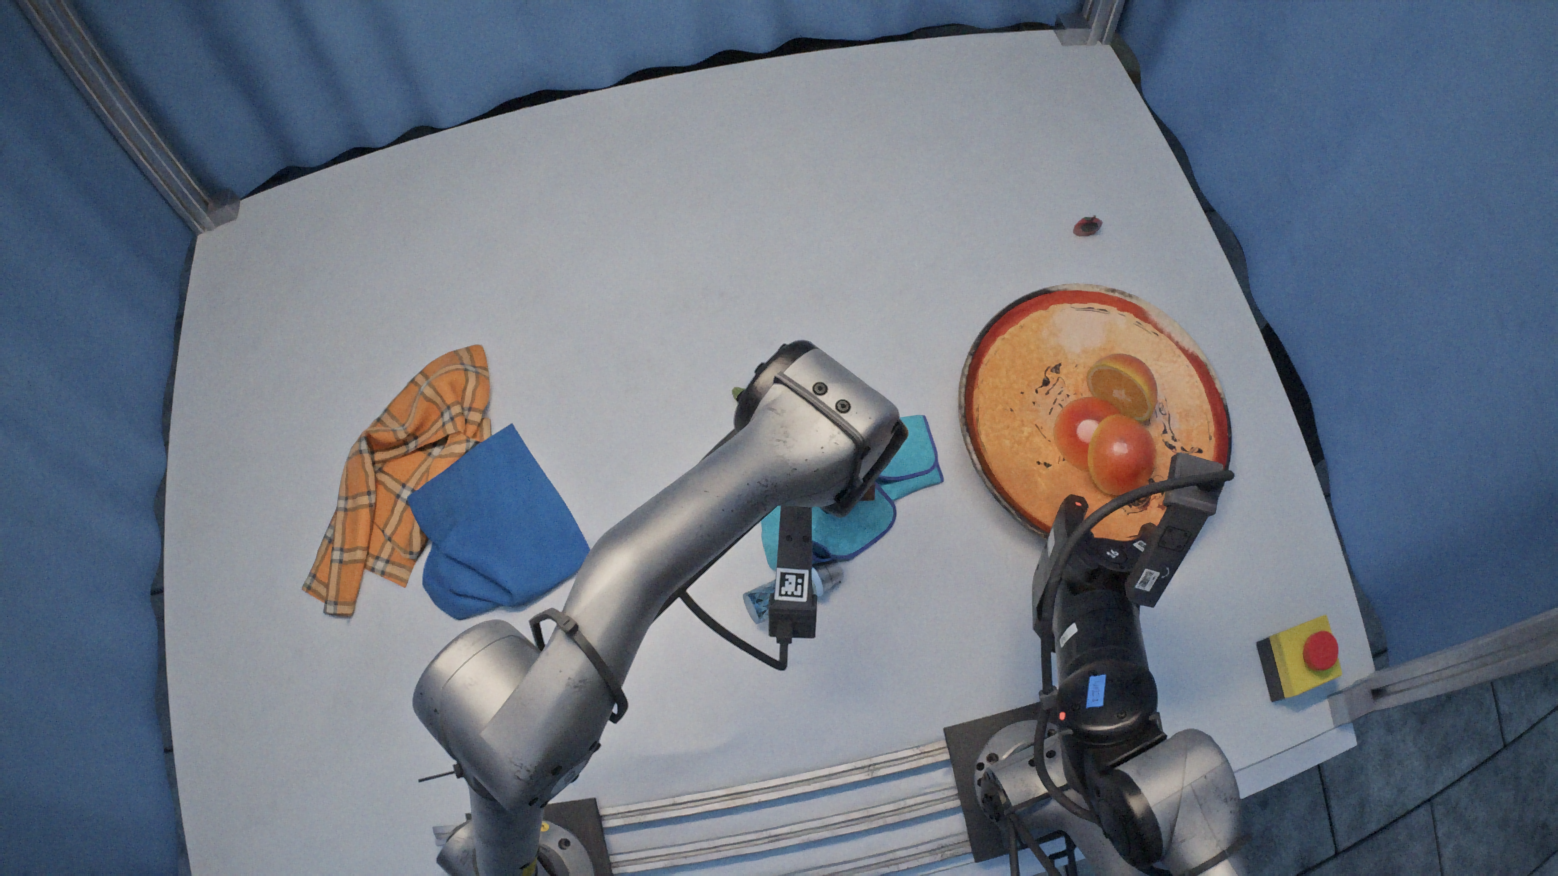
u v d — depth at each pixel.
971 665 0.822
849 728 0.802
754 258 0.985
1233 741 0.786
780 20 1.071
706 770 0.787
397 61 0.950
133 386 0.858
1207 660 0.818
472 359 0.926
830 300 0.965
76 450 0.724
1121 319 0.917
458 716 0.353
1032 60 1.110
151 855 0.673
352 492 0.872
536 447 0.904
